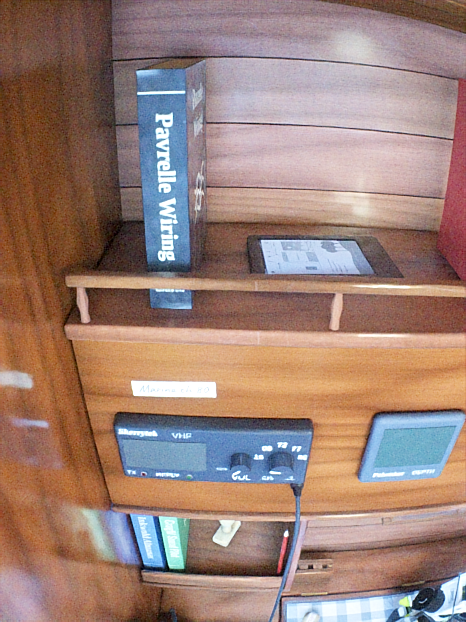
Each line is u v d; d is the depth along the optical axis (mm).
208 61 558
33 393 379
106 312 465
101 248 573
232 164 627
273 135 605
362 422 513
